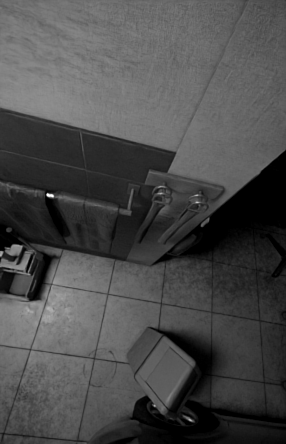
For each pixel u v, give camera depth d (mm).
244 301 2332
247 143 566
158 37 386
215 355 2067
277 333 2261
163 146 635
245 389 2000
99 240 1172
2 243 1971
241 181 718
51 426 1656
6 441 1580
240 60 392
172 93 479
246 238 2654
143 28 377
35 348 1830
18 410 1658
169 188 748
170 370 1268
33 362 1790
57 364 1815
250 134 539
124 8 356
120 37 395
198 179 745
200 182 749
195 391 1921
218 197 832
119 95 504
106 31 390
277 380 2081
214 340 2119
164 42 391
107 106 537
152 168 729
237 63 398
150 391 1231
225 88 443
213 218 2680
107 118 572
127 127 589
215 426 1639
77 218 896
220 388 1966
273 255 2629
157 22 366
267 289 2437
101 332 1967
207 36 373
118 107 535
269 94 441
